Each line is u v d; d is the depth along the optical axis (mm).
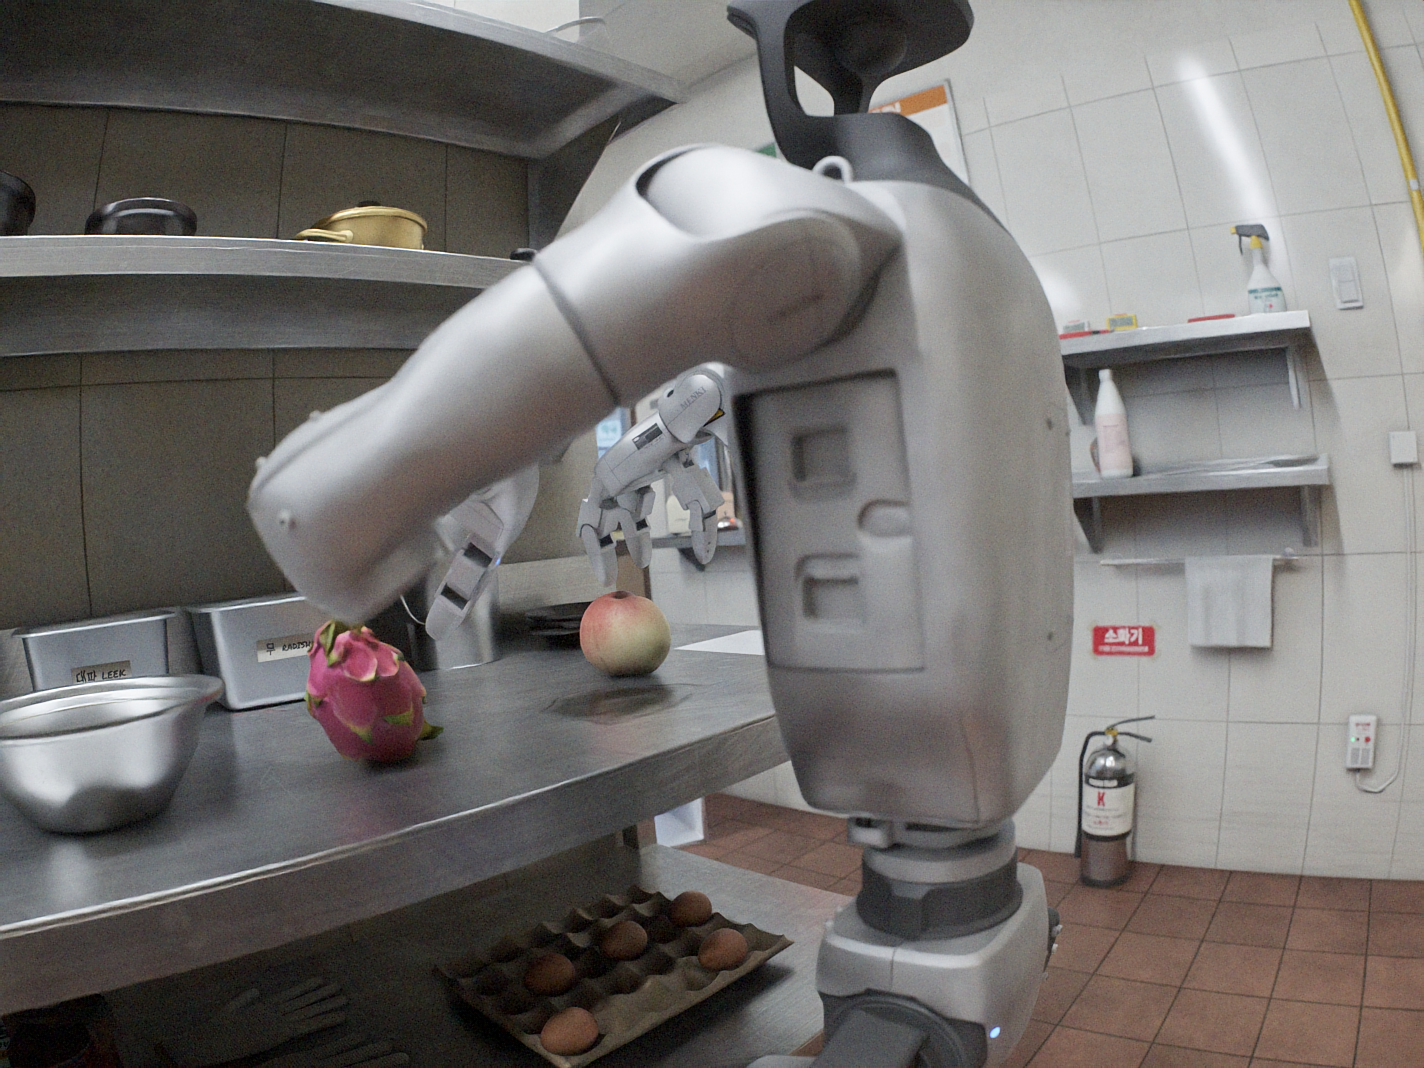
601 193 3109
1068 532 422
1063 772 2071
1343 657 1527
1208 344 1686
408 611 841
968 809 350
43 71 556
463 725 601
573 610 1095
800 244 269
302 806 408
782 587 363
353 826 378
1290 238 1501
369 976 783
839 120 392
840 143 397
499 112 992
